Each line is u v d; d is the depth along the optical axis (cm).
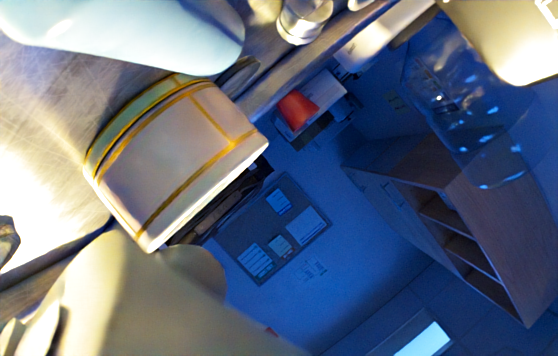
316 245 293.9
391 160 167.3
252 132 18.7
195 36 8.4
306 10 17.8
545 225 94.0
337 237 292.6
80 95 11.8
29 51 7.5
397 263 293.8
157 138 15.9
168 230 16.6
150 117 15.9
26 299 21.6
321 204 289.7
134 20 5.7
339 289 298.1
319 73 110.9
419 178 117.0
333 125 225.0
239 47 12.1
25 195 14.0
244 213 291.3
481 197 93.8
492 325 174.2
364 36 56.9
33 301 22.2
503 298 121.6
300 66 32.4
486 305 192.8
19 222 15.5
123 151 15.8
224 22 9.7
